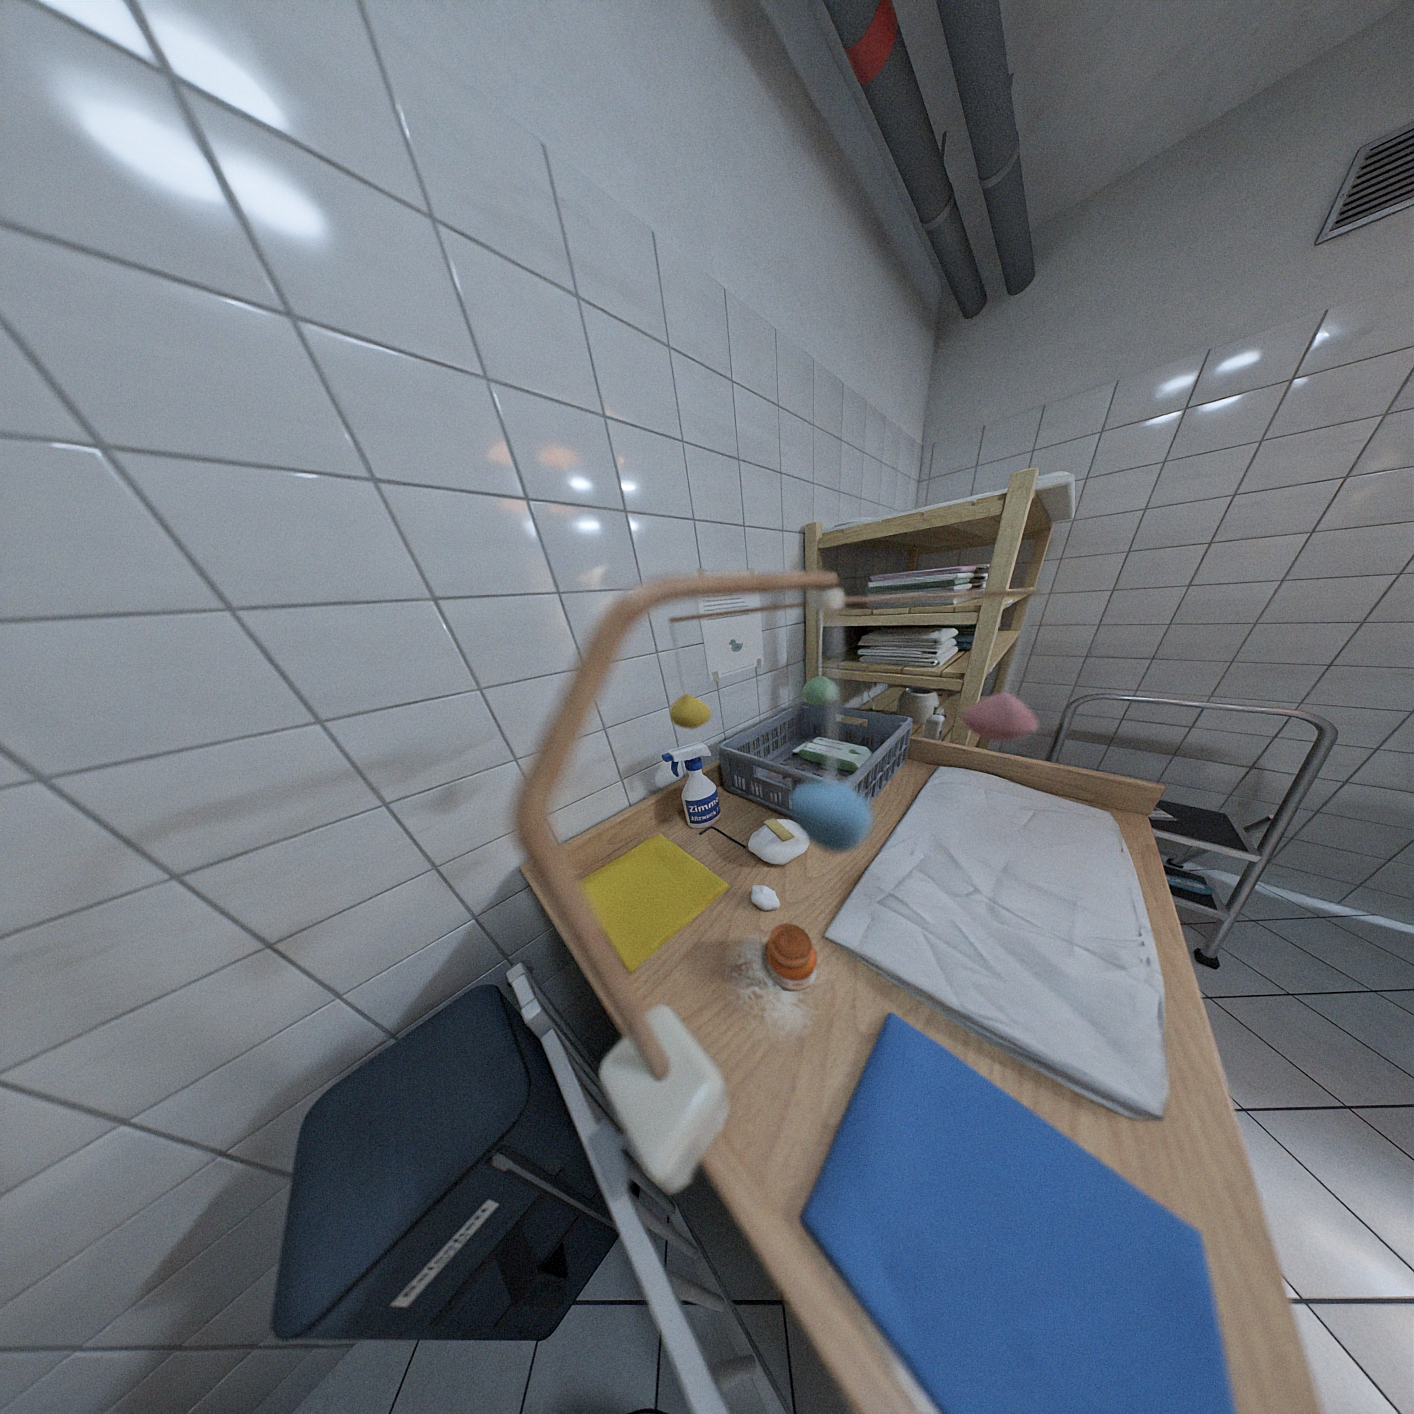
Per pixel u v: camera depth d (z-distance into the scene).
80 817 0.272
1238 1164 0.254
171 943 0.319
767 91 0.535
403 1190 0.326
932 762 0.836
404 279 0.322
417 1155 0.346
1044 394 1.049
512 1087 0.393
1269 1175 0.618
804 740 1.024
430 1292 0.349
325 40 0.266
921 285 1.008
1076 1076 0.293
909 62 0.552
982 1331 0.202
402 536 0.363
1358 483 0.793
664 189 0.465
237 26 0.242
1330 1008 0.833
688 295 0.517
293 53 0.259
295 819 0.357
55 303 0.223
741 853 0.608
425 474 0.363
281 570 0.312
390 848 0.420
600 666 0.124
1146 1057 0.293
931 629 0.938
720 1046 0.348
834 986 0.391
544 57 0.356
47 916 0.272
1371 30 0.626
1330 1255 0.544
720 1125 0.237
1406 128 0.635
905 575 0.798
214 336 0.263
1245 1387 0.186
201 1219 0.380
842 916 0.464
